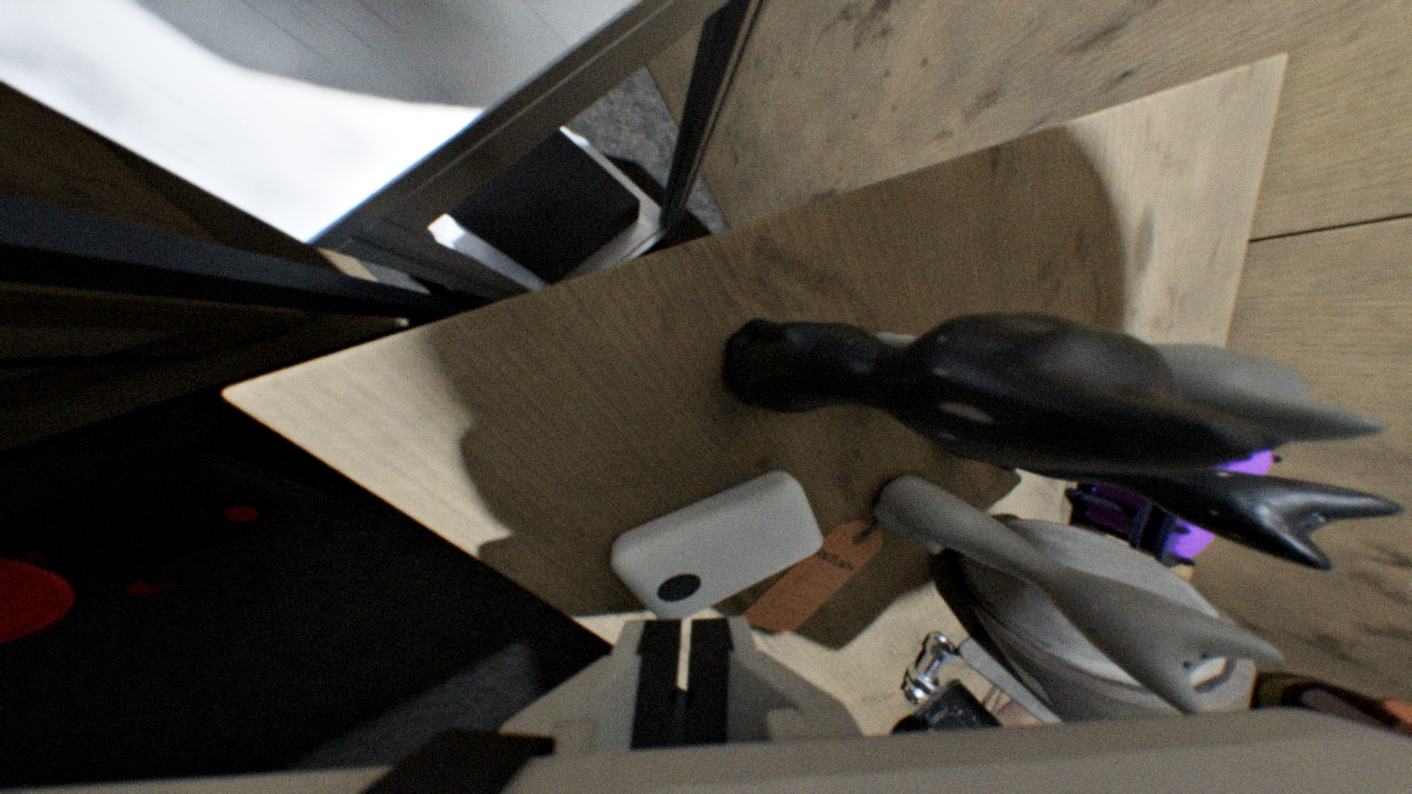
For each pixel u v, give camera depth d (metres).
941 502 0.152
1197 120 0.181
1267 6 0.190
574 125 0.747
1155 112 0.168
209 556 0.626
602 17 0.172
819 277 0.131
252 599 0.808
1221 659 0.127
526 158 0.552
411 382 0.096
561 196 0.584
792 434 0.150
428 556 0.919
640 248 0.749
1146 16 0.222
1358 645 0.340
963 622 0.270
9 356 0.374
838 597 0.200
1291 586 0.356
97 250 0.224
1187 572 0.361
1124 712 0.144
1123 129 0.163
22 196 0.330
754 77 0.522
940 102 0.344
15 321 0.304
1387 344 0.224
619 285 0.107
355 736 1.004
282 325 0.520
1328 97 0.191
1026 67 0.280
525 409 0.108
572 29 0.170
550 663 1.169
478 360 0.100
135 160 0.473
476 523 0.114
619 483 0.128
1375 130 0.187
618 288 0.107
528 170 0.557
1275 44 0.194
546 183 0.571
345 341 0.609
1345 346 0.238
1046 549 0.186
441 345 0.095
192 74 0.135
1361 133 0.190
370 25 0.147
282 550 0.799
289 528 0.656
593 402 0.115
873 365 0.062
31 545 0.544
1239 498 0.099
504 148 0.199
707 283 0.116
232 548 0.635
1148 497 0.119
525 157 0.551
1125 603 0.098
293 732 0.937
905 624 0.238
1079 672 0.145
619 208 0.619
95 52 0.126
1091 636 0.100
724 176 0.774
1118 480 0.126
